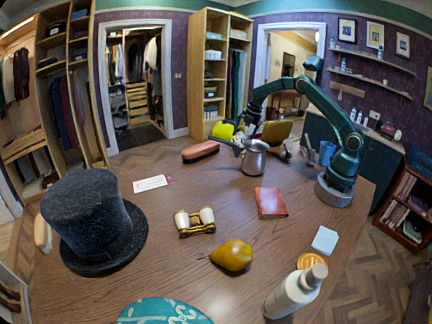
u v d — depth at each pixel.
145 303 0.174
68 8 0.704
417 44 0.606
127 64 3.128
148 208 0.430
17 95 0.702
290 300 0.147
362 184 0.568
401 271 0.794
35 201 1.261
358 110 1.642
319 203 0.477
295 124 4.338
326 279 0.267
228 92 2.815
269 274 0.293
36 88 0.883
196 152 0.628
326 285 0.255
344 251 0.321
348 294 0.815
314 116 1.783
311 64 0.591
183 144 2.866
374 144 1.291
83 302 0.171
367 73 1.361
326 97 0.404
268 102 4.380
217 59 2.318
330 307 0.764
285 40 3.673
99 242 0.254
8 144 0.785
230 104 3.001
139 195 0.470
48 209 0.194
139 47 2.788
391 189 1.256
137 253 0.309
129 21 1.586
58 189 0.244
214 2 2.161
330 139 1.708
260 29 2.266
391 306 0.550
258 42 2.411
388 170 1.216
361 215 0.421
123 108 3.250
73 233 0.208
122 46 2.533
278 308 0.171
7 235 0.613
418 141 1.055
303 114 5.255
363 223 0.392
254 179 0.575
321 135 1.794
